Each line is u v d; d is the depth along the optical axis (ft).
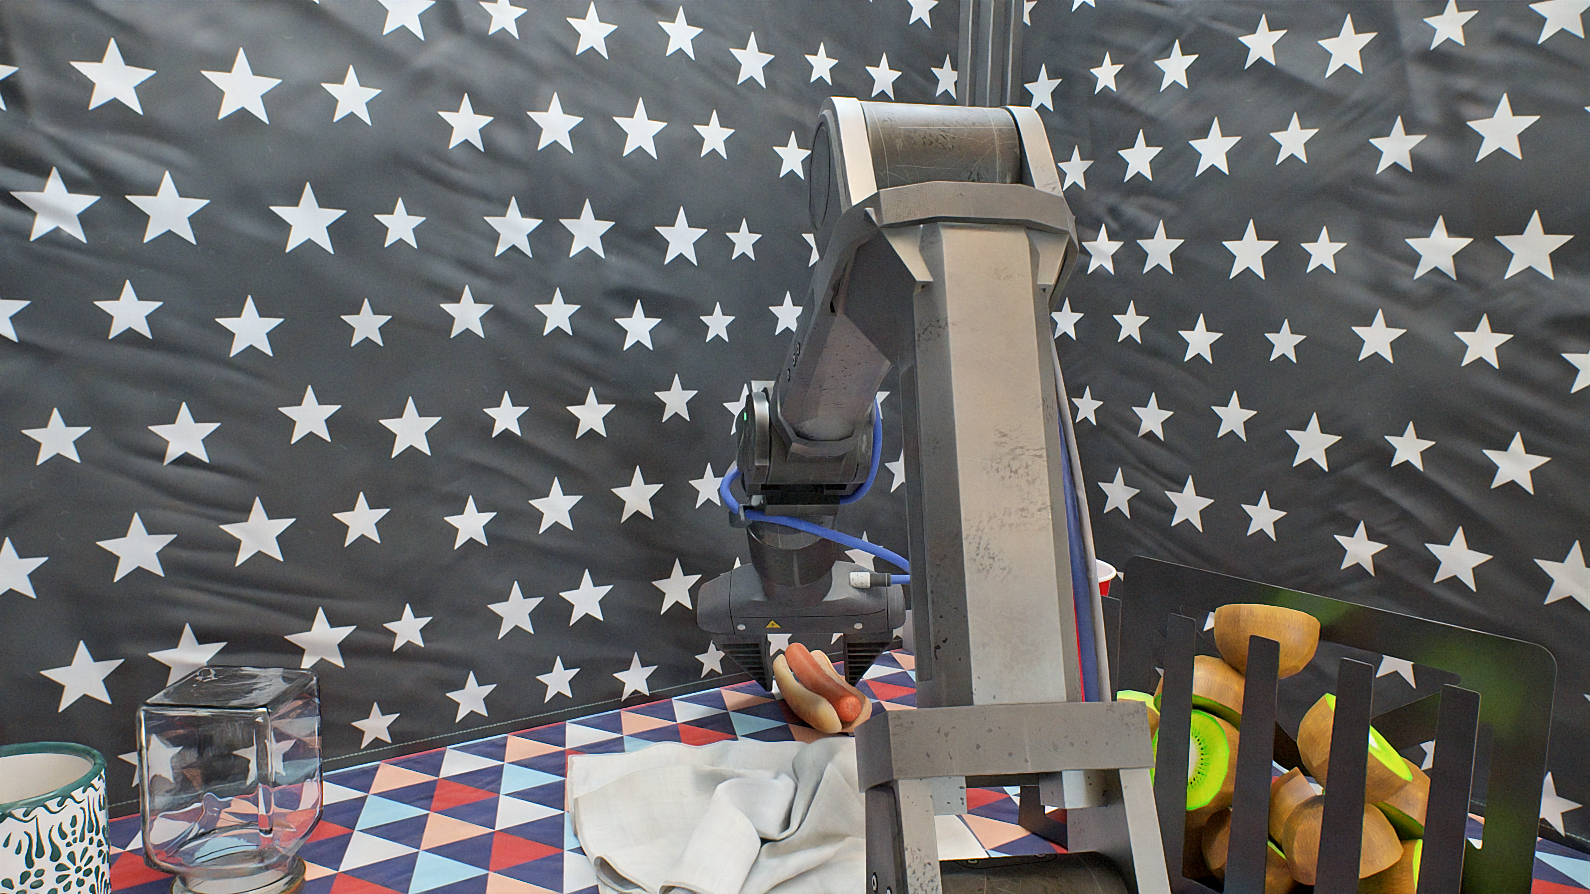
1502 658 2.006
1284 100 2.807
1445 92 2.520
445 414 2.685
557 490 2.873
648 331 2.967
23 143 2.157
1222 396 2.985
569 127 2.776
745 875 2.106
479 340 2.711
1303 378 2.812
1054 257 1.374
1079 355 3.335
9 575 2.227
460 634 2.772
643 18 2.853
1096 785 1.263
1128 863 1.212
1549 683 1.954
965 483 1.274
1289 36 2.787
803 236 3.212
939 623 1.261
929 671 1.276
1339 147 2.709
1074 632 1.285
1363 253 2.680
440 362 2.663
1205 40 2.962
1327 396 2.768
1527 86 2.395
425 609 2.714
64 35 2.173
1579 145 2.328
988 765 1.198
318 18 2.425
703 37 2.956
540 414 2.822
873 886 1.259
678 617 3.125
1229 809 2.150
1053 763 1.209
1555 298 2.378
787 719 3.012
